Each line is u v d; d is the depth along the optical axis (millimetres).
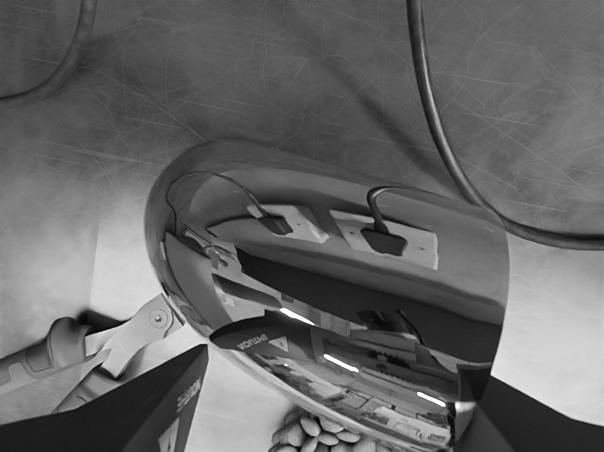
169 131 227
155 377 102
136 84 226
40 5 226
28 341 251
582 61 201
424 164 215
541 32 202
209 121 224
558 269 214
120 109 228
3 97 229
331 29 212
